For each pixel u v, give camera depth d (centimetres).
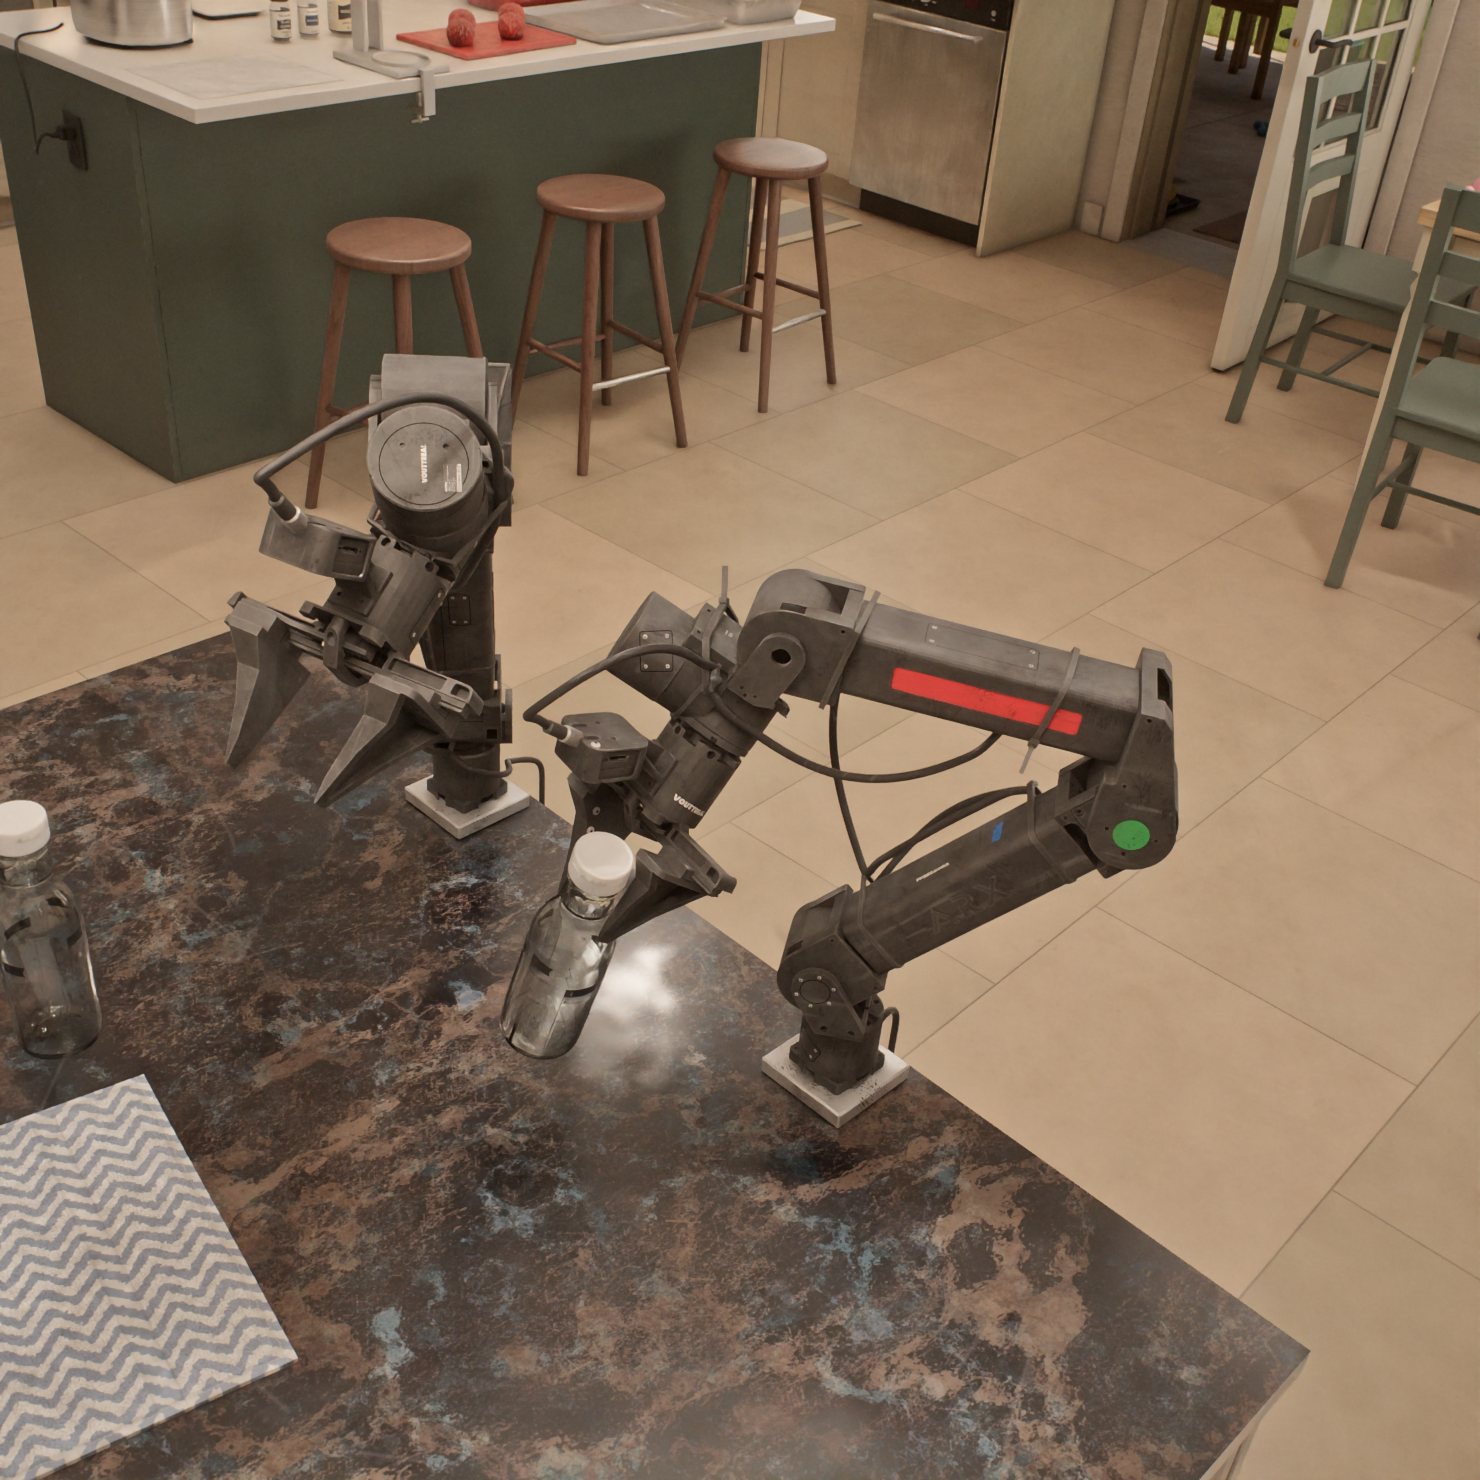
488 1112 124.0
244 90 348.3
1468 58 519.0
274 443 415.5
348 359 421.2
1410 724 352.7
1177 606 388.2
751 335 512.2
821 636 105.2
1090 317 550.9
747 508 412.8
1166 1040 266.3
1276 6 821.9
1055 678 104.9
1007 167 583.3
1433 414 376.6
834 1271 114.5
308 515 91.9
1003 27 553.2
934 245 602.2
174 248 372.5
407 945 138.5
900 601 379.6
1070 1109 252.0
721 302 459.9
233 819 150.6
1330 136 455.0
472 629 135.2
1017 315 546.8
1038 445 459.6
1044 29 564.0
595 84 442.1
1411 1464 206.5
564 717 107.7
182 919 138.9
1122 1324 112.8
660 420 453.2
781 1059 128.9
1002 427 468.1
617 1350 108.0
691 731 112.0
